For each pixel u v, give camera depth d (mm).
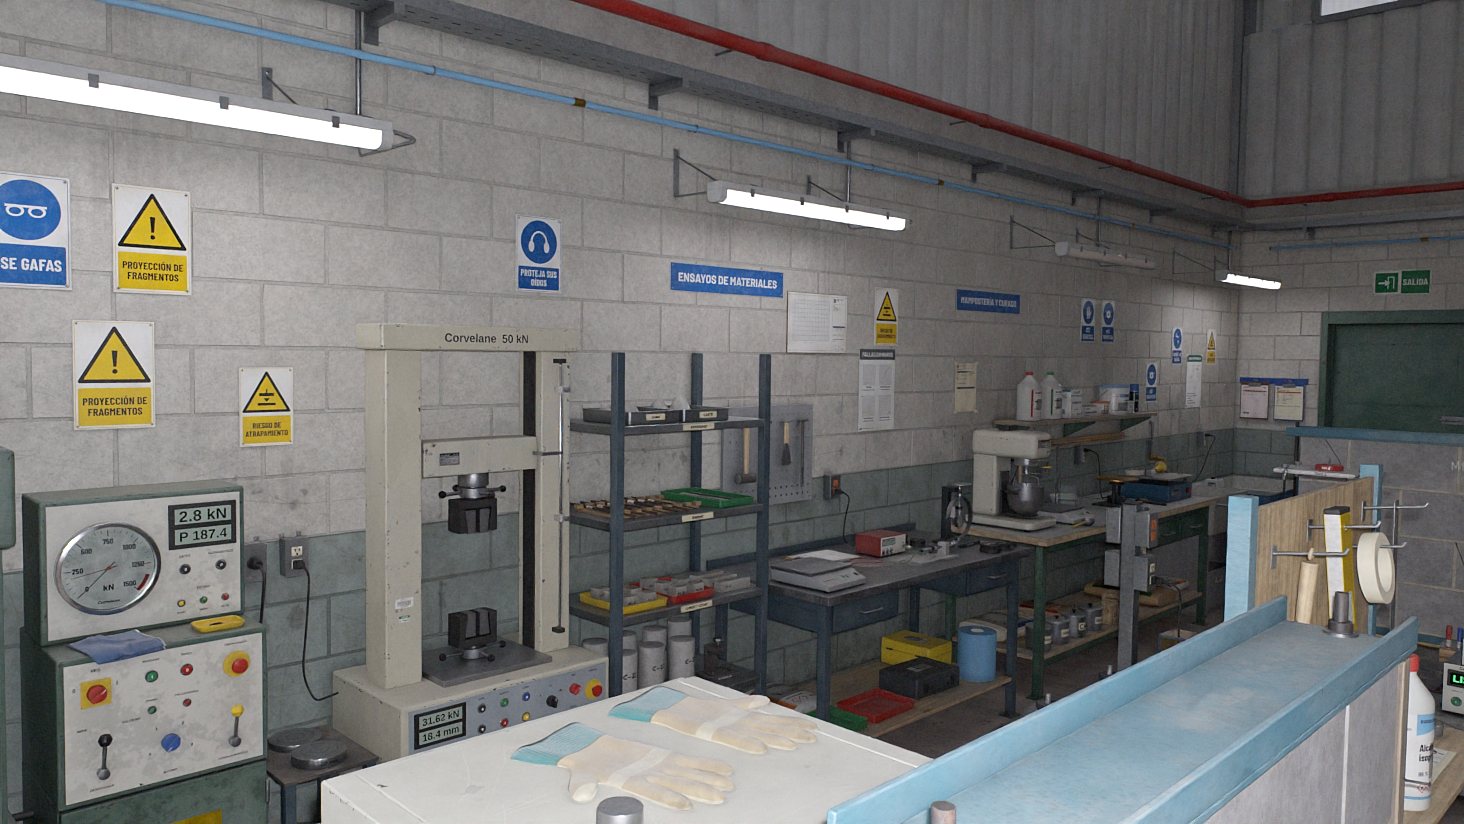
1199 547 6916
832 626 4079
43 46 2700
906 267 5433
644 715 1288
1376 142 8175
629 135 4087
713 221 4431
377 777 1108
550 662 3417
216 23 2948
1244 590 1375
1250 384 8768
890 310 5343
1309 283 8459
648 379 4212
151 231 2895
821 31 4963
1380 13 8134
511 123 3705
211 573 2764
